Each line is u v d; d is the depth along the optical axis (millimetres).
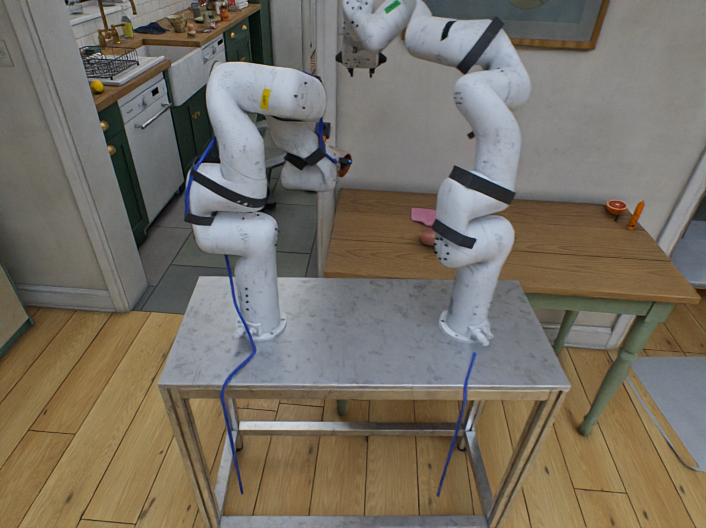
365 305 1227
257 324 1094
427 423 1730
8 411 1877
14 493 1614
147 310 2382
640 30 1461
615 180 1762
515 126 864
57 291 2317
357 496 1641
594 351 2243
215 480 1672
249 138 839
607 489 1689
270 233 965
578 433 1874
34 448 1751
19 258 2227
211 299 1228
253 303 1057
